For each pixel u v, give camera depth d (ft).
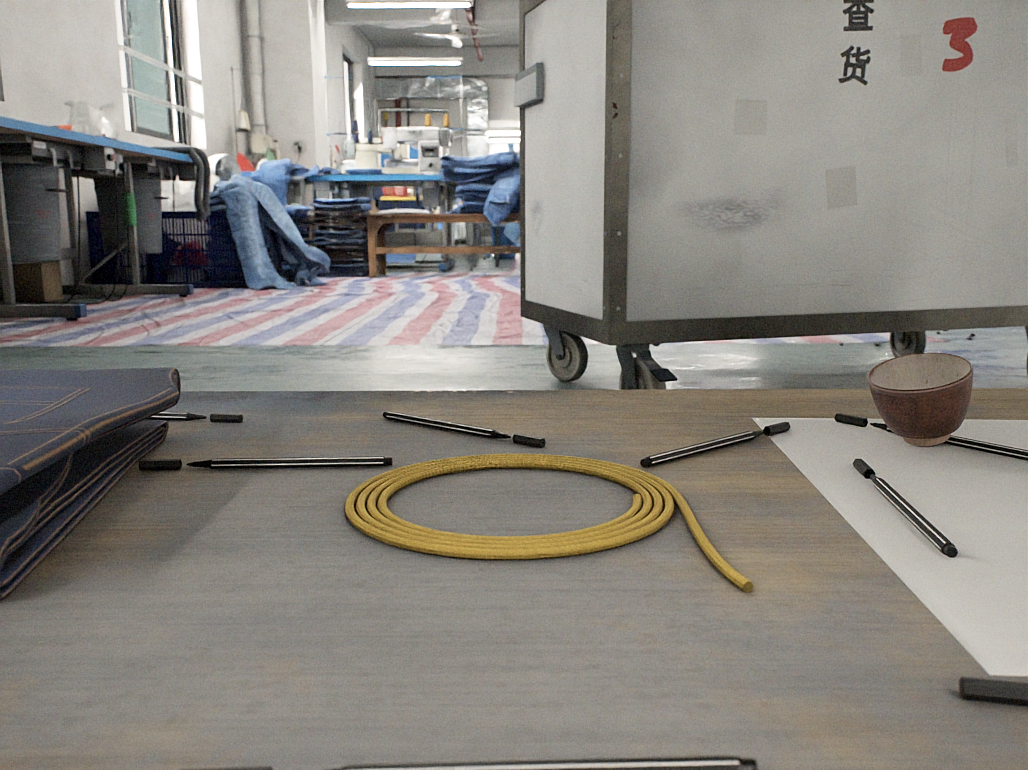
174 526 1.859
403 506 1.978
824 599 1.483
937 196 6.213
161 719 1.138
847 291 6.137
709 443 2.430
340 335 10.497
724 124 5.690
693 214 5.730
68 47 17.819
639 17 5.426
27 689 1.216
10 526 1.570
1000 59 6.174
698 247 5.777
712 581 1.557
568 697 1.181
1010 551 1.695
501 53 53.981
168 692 1.203
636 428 2.714
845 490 2.077
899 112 6.025
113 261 18.231
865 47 5.878
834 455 2.387
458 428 2.661
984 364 8.117
